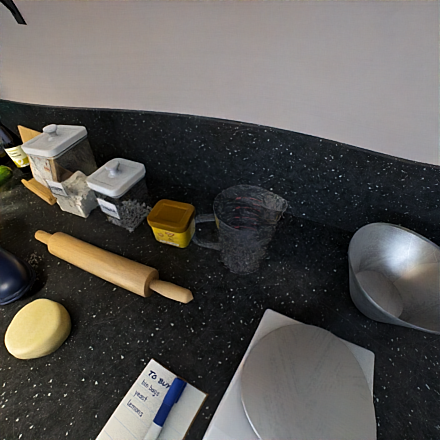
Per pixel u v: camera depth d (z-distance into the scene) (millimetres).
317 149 404
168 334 356
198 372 314
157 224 435
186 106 466
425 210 385
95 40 426
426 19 250
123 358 326
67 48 464
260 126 426
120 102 520
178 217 447
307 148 412
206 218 538
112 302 394
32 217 554
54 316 326
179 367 319
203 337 353
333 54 300
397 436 255
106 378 303
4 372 308
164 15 348
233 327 364
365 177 398
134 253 471
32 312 329
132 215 536
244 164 497
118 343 342
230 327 364
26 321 318
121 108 532
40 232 463
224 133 462
